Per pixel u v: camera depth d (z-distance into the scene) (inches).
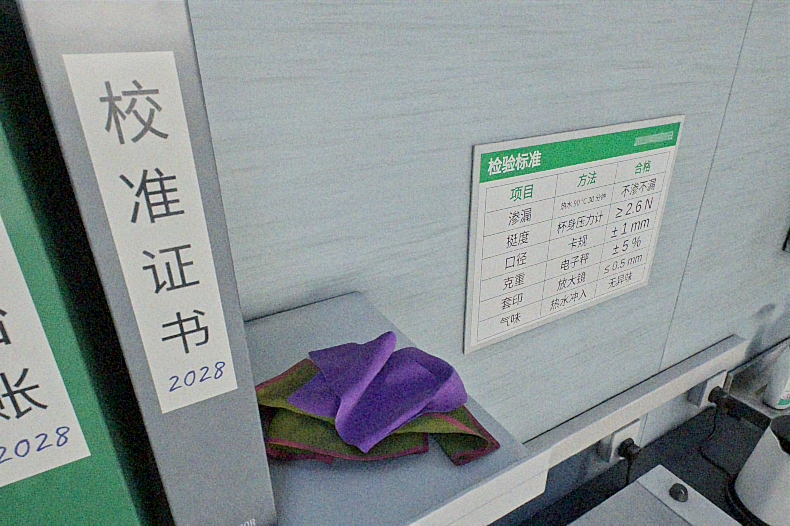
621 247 33.76
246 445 10.85
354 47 19.75
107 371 10.58
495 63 23.43
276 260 21.40
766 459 38.81
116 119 7.44
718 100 33.69
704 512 35.40
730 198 39.38
